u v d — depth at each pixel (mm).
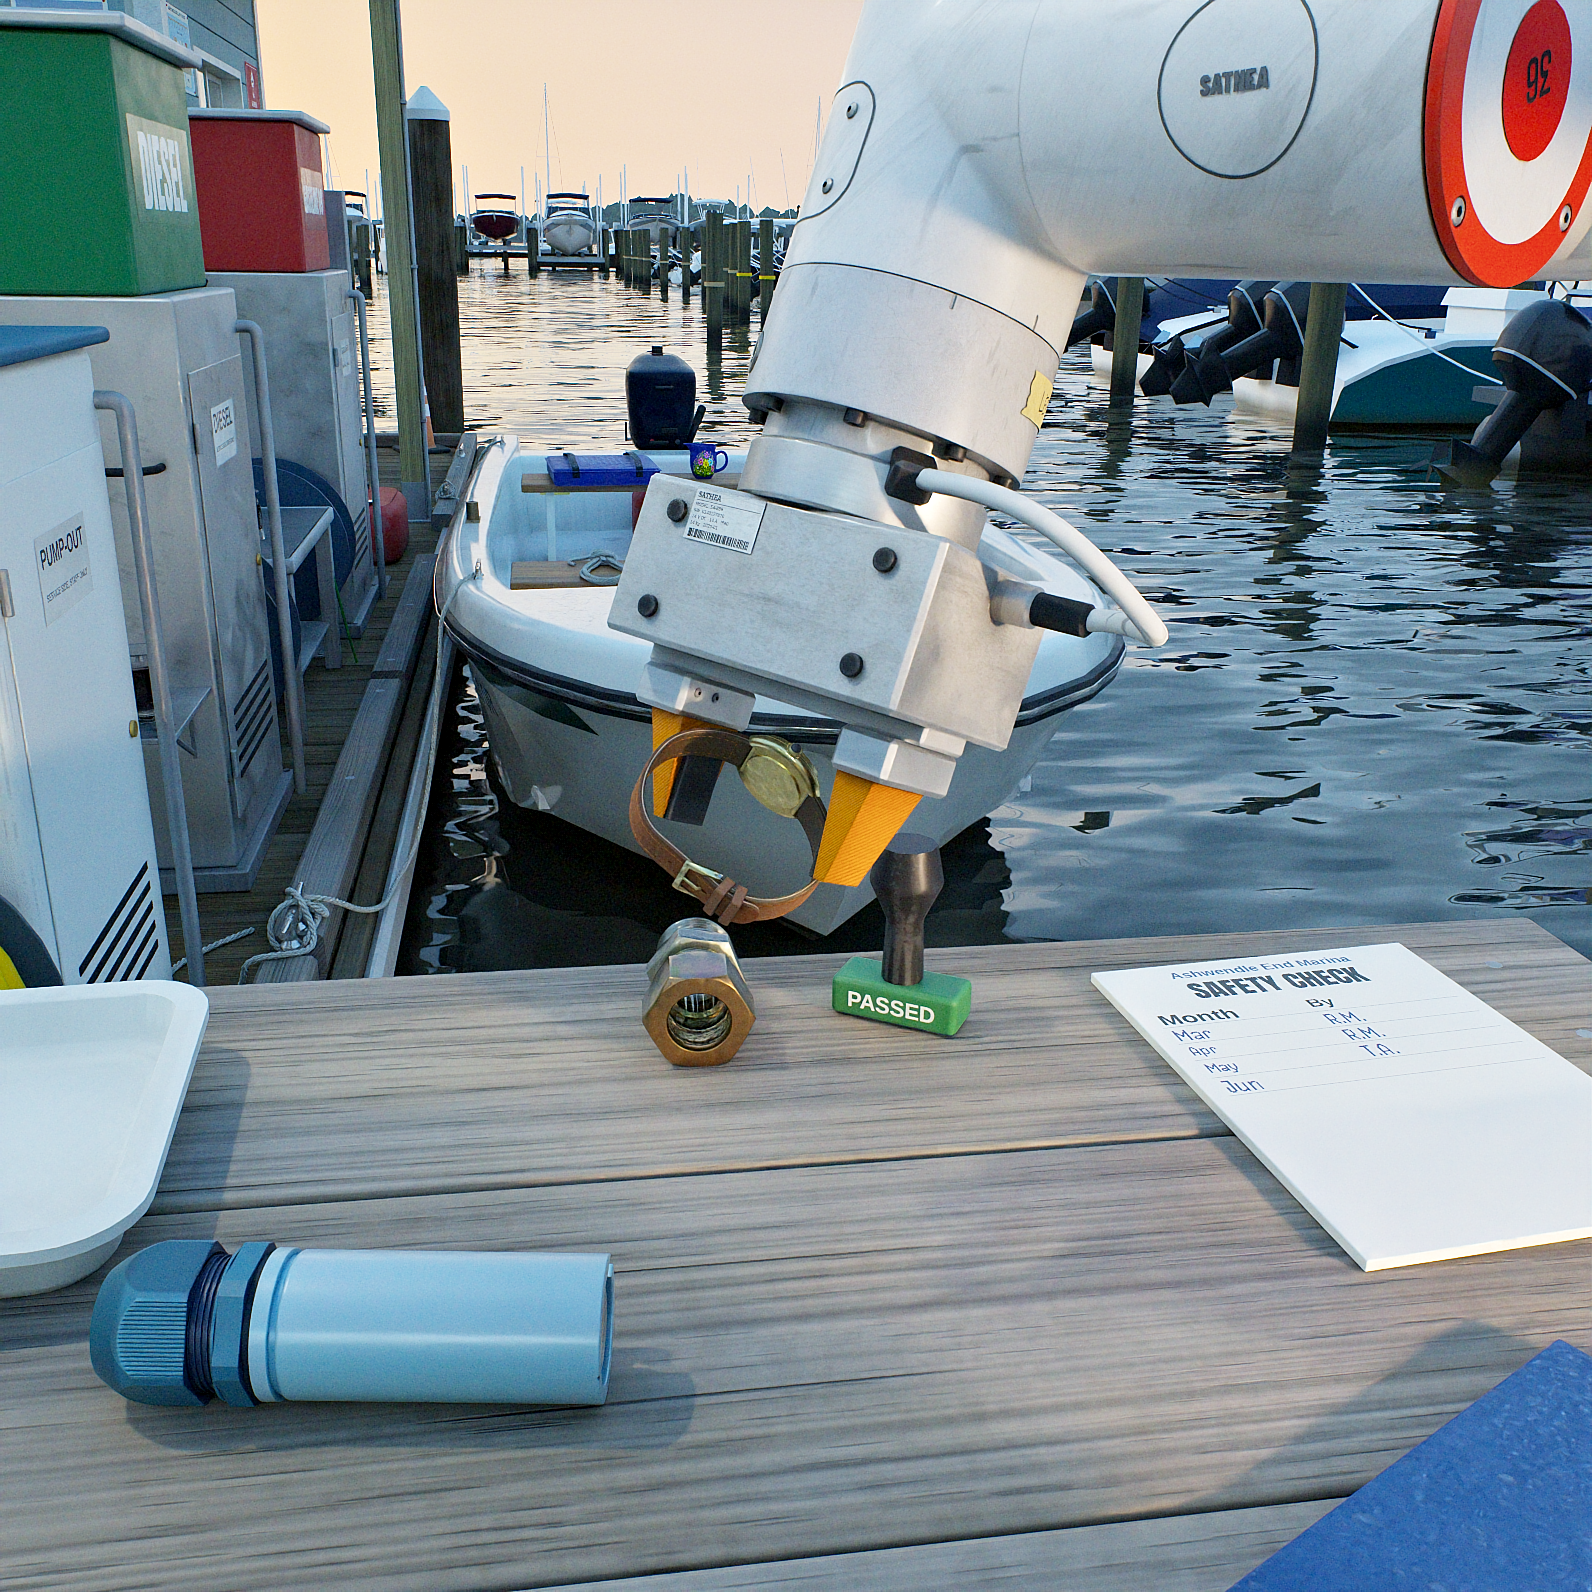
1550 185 326
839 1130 509
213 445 2680
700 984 535
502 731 3402
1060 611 379
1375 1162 489
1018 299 382
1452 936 663
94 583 1948
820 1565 341
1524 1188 477
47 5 5721
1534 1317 426
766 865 2846
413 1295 373
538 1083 534
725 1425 381
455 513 4784
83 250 2399
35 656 1715
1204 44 320
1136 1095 533
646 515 420
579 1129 507
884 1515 355
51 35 2295
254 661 2977
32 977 1684
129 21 2315
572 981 608
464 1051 554
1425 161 295
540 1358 369
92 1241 409
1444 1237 453
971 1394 393
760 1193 475
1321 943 654
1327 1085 534
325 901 2534
